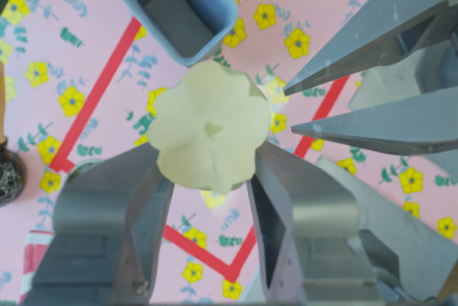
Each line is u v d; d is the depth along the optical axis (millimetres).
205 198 563
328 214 74
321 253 71
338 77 155
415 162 578
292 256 74
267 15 562
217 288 567
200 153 100
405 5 116
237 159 100
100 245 69
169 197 121
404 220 562
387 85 557
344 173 556
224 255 566
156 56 555
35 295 61
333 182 83
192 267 564
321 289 65
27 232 551
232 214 566
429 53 550
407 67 558
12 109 547
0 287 551
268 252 105
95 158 527
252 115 97
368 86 555
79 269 64
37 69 547
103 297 61
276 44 564
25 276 536
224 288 567
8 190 501
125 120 555
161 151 94
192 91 95
